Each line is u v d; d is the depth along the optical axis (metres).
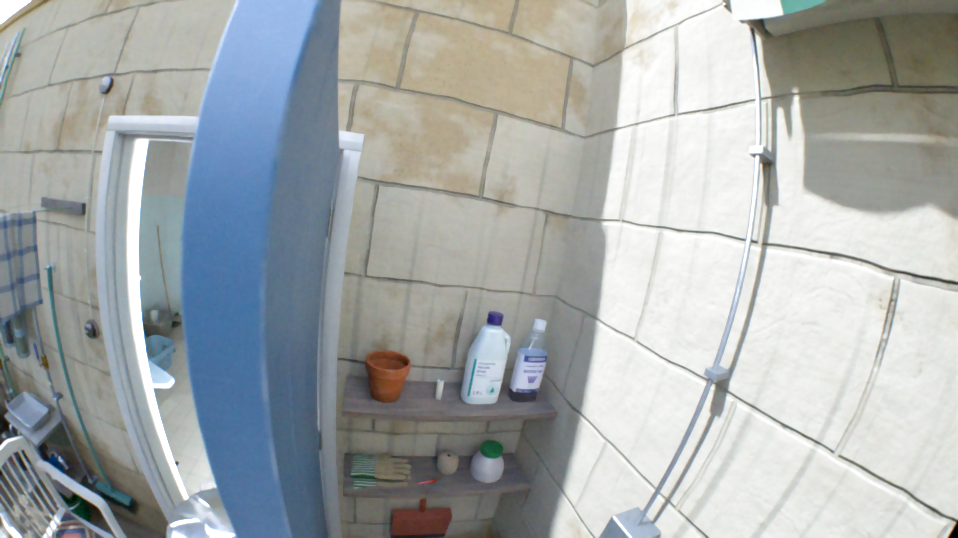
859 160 0.258
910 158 0.161
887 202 0.213
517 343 1.115
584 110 1.047
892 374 0.173
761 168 0.453
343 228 0.897
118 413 0.732
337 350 0.948
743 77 0.473
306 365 0.402
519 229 1.051
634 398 0.695
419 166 0.940
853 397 0.230
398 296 0.983
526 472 1.083
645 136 0.776
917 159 0.147
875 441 0.163
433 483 0.960
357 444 1.022
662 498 0.521
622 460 0.673
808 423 0.293
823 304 0.319
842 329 0.278
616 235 0.863
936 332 0.109
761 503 0.312
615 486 0.665
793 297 0.376
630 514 0.547
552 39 0.977
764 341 0.417
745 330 0.460
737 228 0.505
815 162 0.342
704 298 0.564
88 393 0.673
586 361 0.904
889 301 0.203
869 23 0.163
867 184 0.247
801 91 0.349
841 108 0.276
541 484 0.972
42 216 0.531
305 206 0.237
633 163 0.818
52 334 0.589
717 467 0.430
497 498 1.232
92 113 0.574
